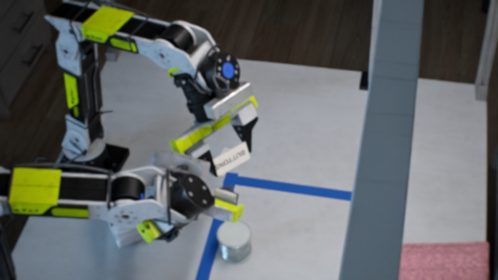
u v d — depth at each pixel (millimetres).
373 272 476
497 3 1767
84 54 1528
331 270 1608
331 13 3613
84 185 1216
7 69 3092
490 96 3193
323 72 2030
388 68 604
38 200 1177
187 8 3682
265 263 1627
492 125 3077
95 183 1222
